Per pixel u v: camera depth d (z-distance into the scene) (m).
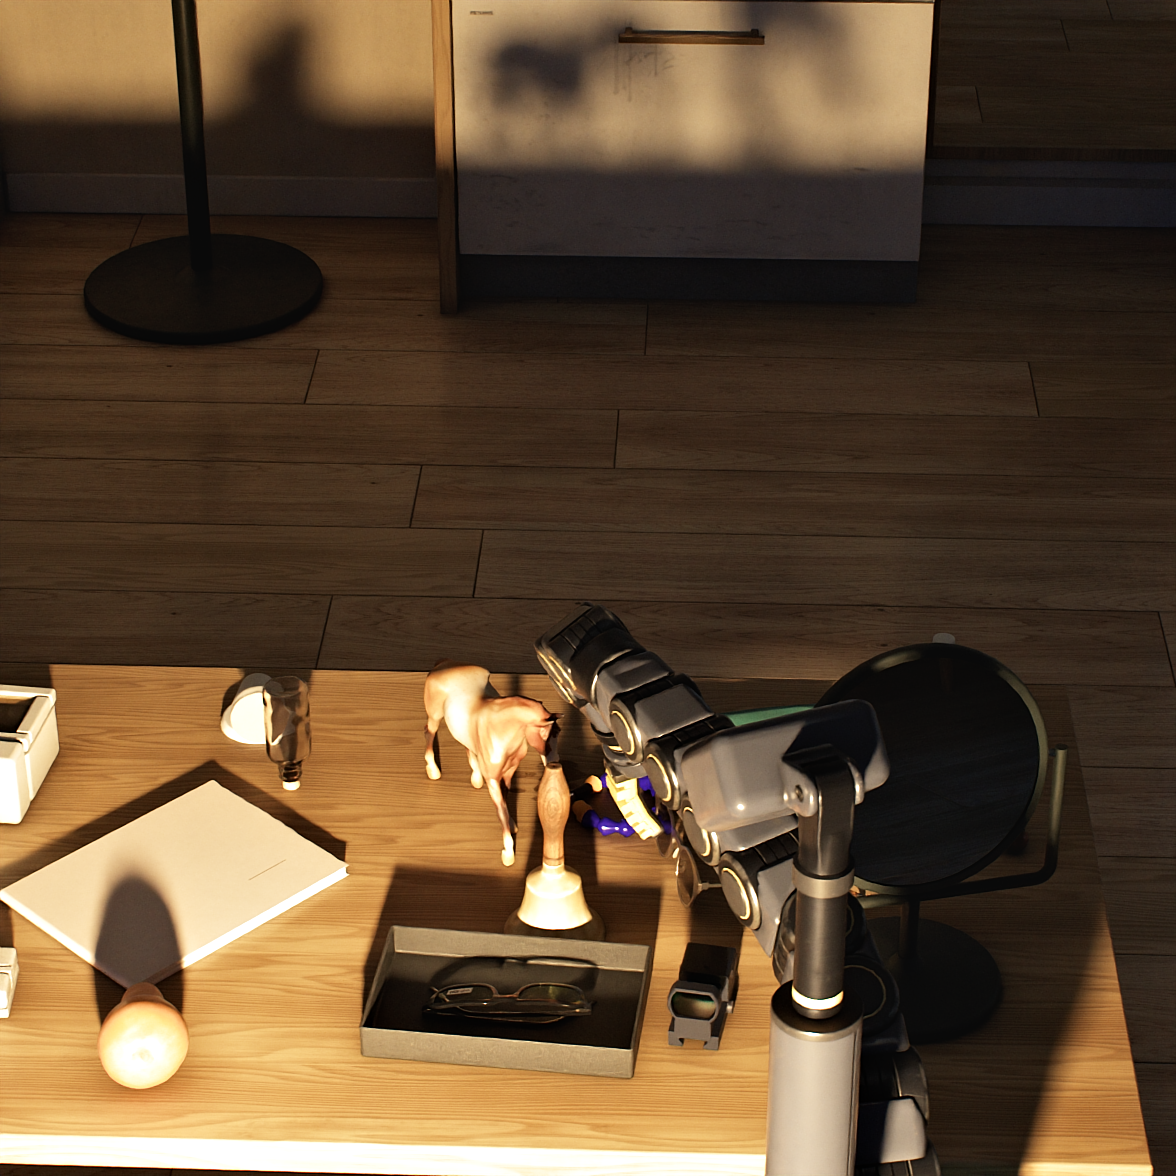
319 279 5.216
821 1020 1.645
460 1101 2.210
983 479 4.621
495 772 2.435
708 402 4.851
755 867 1.946
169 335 5.036
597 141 4.995
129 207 5.514
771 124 4.966
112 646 4.204
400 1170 2.178
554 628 2.203
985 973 2.318
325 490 4.598
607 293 5.194
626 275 5.175
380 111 5.409
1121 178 5.409
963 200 5.445
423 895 2.431
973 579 4.357
